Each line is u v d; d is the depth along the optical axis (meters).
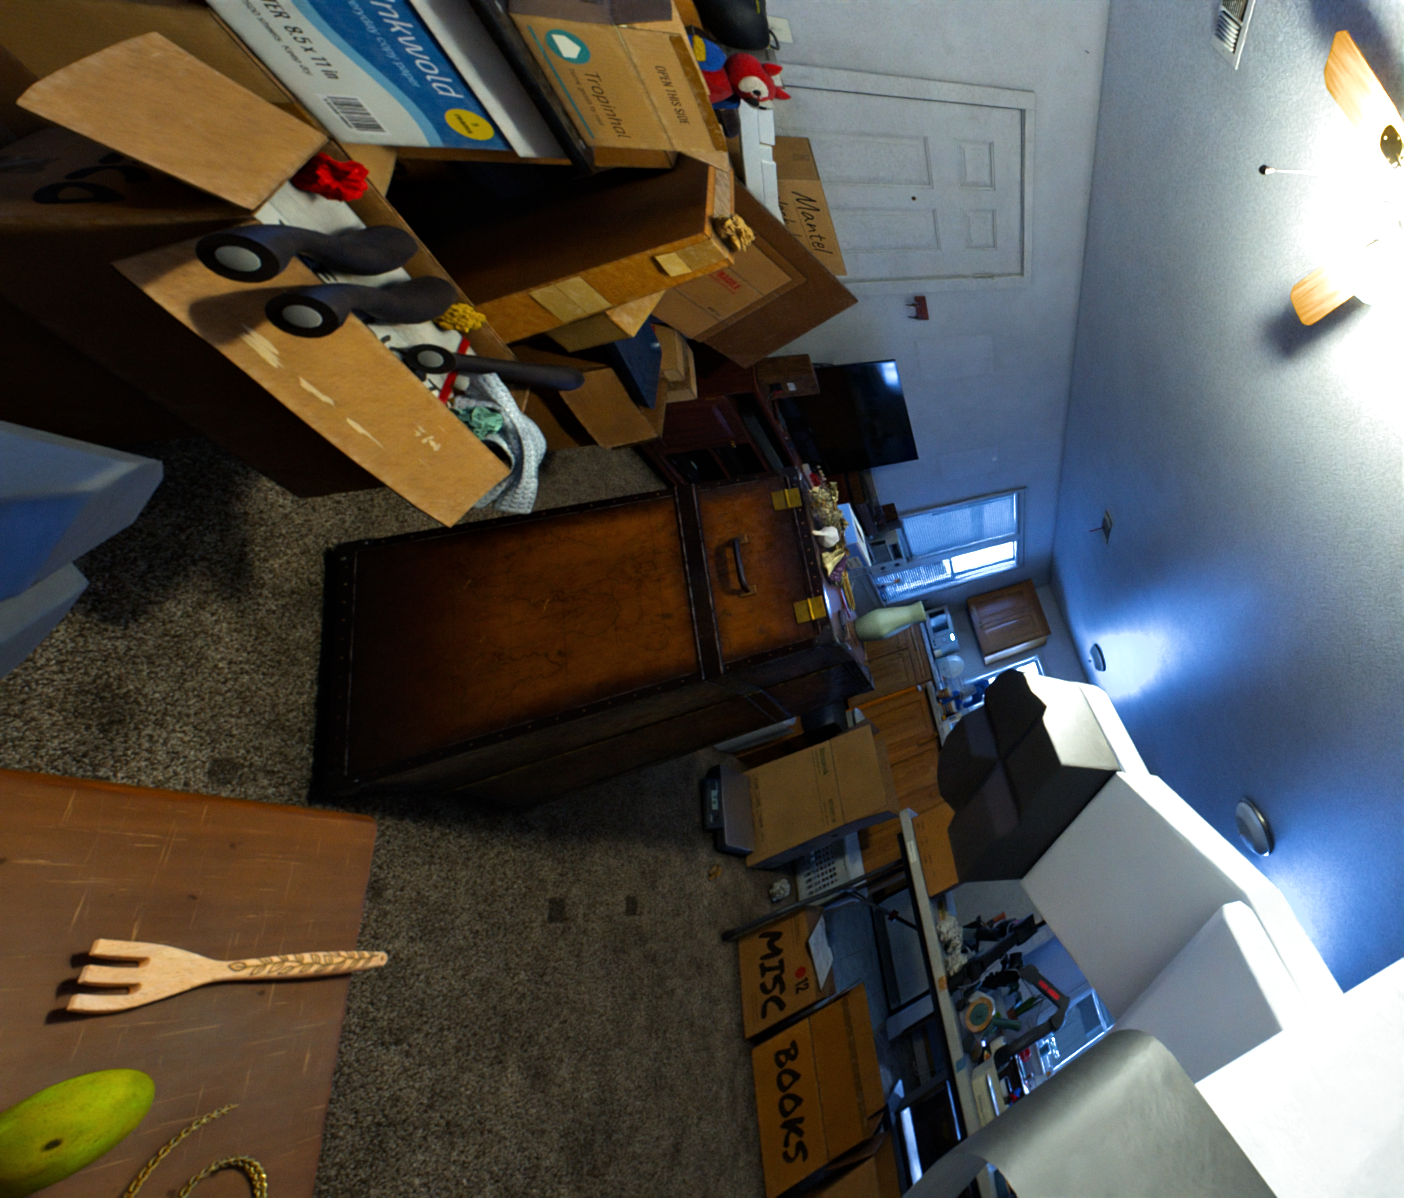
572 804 1.693
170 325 0.731
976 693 4.557
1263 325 2.137
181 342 0.745
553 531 1.340
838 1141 2.207
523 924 1.421
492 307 1.143
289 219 0.790
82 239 0.658
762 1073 2.245
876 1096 2.501
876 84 2.370
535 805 1.467
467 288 1.185
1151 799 0.064
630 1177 1.521
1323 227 1.755
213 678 0.961
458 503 0.951
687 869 2.191
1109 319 3.430
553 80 1.061
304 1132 0.594
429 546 1.252
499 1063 1.262
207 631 0.970
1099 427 4.094
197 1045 0.538
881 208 2.795
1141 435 3.445
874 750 3.063
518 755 1.262
